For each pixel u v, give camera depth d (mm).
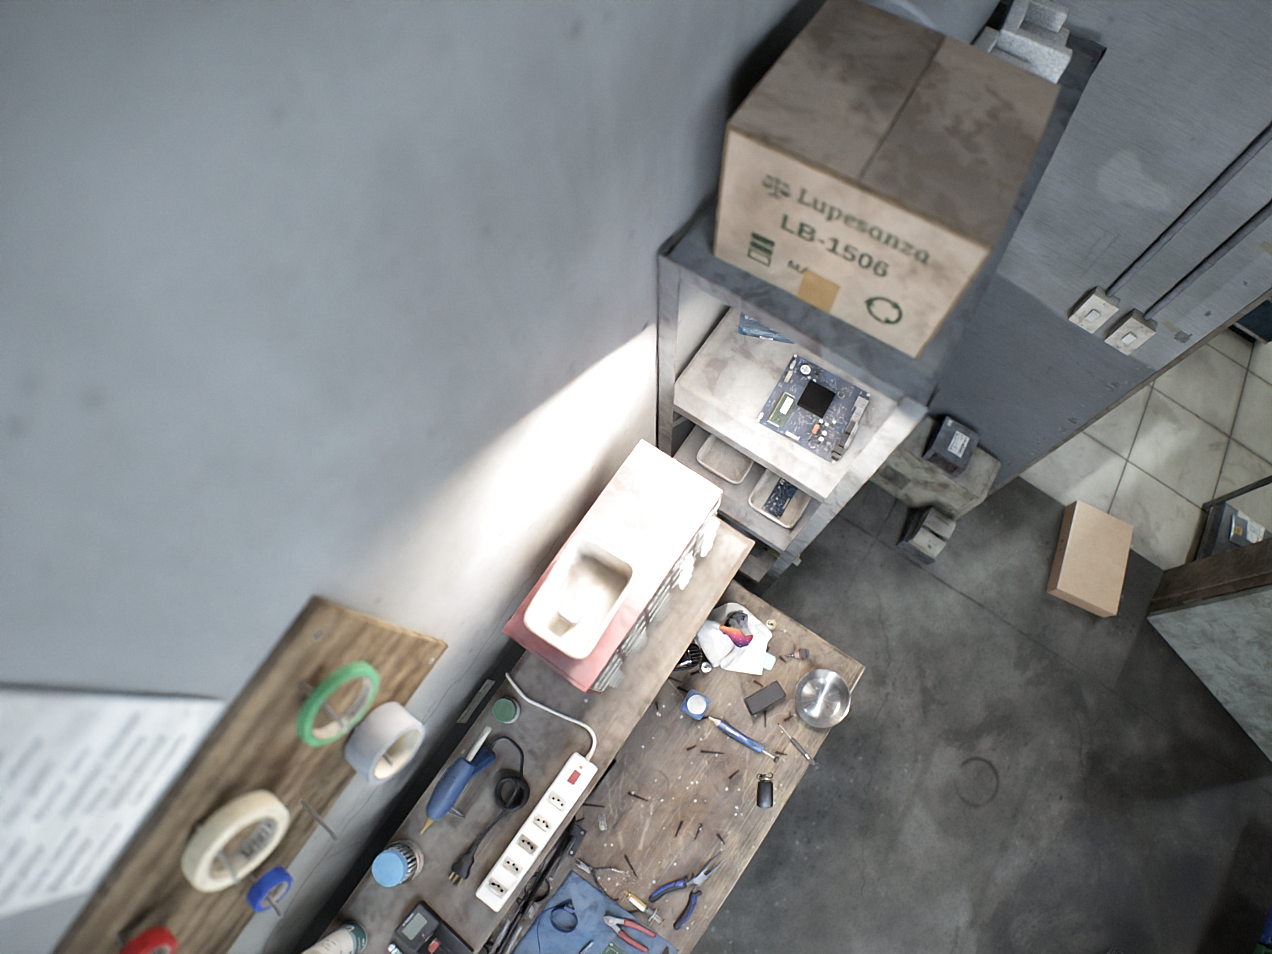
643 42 544
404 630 789
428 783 1368
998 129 637
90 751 402
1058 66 887
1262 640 1918
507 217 530
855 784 2227
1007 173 615
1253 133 982
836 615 2440
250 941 903
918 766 2239
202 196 291
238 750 568
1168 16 931
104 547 344
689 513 1034
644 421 1285
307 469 482
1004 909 2053
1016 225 861
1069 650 2358
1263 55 882
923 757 2250
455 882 1069
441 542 772
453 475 706
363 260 416
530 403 780
